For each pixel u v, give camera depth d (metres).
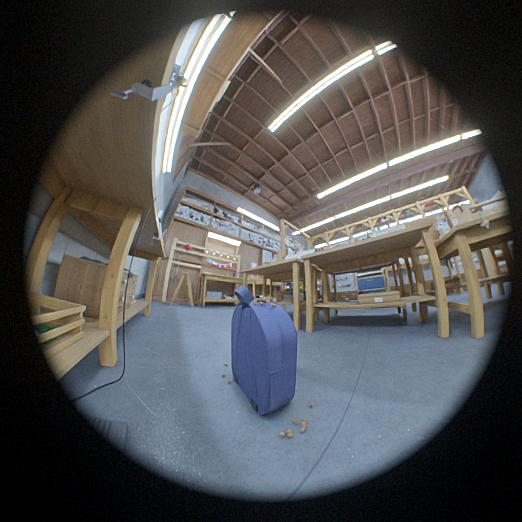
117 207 0.353
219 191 4.676
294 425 0.174
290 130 2.744
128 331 0.527
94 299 0.272
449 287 0.561
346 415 0.171
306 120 2.379
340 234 8.239
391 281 2.231
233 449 0.096
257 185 4.772
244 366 0.336
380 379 0.271
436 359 0.191
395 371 0.274
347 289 3.087
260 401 0.231
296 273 1.409
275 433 0.151
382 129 1.920
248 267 4.525
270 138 3.050
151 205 0.437
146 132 0.156
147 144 0.187
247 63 0.998
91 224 0.380
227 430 0.149
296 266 1.433
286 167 4.109
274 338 0.301
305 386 0.353
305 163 3.845
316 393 0.302
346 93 1.327
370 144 2.530
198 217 3.383
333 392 0.289
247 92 1.707
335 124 2.305
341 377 0.367
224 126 2.600
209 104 0.843
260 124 2.482
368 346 0.586
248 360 0.319
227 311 2.299
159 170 1.333
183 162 2.515
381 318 1.133
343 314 1.795
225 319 1.602
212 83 0.605
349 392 0.266
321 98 1.640
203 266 3.365
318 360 0.556
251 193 5.548
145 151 0.203
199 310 2.028
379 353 0.463
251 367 0.298
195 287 3.063
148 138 0.173
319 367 0.484
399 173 2.787
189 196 3.709
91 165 0.141
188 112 0.872
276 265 1.694
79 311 0.127
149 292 1.106
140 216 0.458
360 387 0.272
